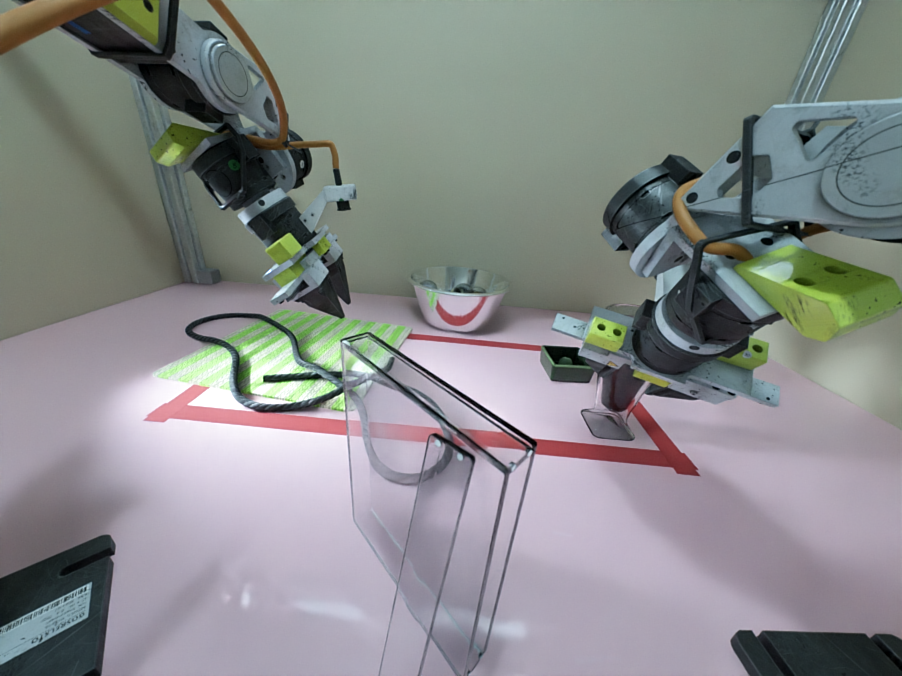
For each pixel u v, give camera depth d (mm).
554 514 307
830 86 611
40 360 482
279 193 351
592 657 213
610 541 287
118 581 233
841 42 587
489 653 211
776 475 374
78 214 615
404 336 640
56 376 449
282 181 388
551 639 220
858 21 573
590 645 219
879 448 432
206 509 287
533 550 275
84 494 292
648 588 254
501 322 759
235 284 879
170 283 825
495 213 781
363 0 636
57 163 577
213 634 210
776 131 159
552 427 424
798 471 382
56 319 596
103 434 359
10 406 388
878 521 326
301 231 366
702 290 192
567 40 640
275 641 209
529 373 549
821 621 241
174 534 266
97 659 190
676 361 260
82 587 220
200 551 255
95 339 551
